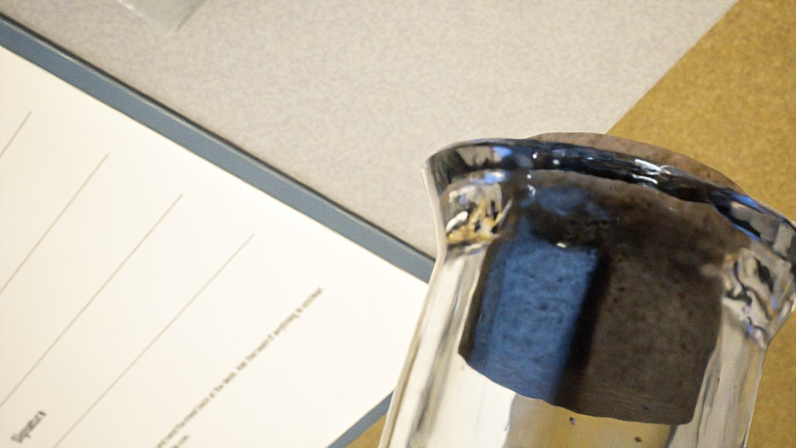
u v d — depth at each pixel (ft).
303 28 1.580
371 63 1.600
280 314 1.874
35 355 1.990
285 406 1.999
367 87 1.623
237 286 1.849
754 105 4.706
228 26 1.590
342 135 1.675
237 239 1.792
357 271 1.804
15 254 1.859
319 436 2.034
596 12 1.520
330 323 1.874
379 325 1.865
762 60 4.586
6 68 1.653
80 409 2.059
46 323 1.943
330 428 2.019
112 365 1.985
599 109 1.604
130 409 2.045
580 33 1.540
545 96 1.601
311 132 1.678
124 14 1.597
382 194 1.729
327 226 1.761
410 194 1.723
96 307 1.909
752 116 4.737
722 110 4.735
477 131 1.646
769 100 4.686
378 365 1.918
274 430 2.037
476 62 1.582
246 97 1.655
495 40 1.559
